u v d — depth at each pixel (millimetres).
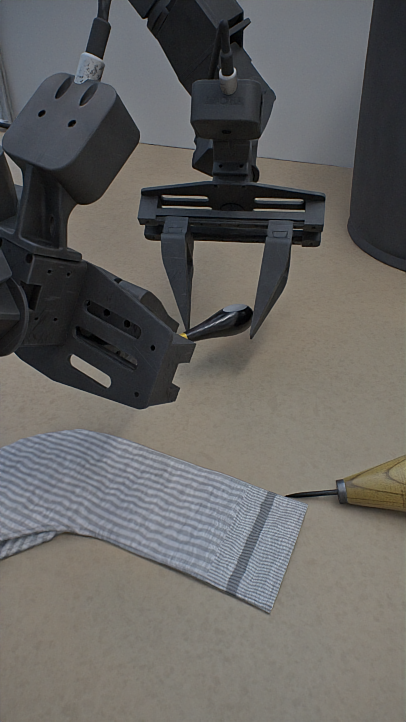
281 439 408
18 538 336
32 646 290
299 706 269
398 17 504
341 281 596
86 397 445
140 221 449
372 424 421
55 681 277
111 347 304
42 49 955
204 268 619
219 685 276
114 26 890
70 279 267
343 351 495
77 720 264
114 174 249
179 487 367
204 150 449
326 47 803
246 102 356
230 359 485
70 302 274
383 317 539
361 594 313
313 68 824
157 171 872
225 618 302
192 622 300
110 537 338
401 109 531
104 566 326
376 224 614
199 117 361
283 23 805
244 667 282
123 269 616
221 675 279
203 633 295
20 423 421
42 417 426
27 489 357
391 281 595
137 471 378
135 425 419
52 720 264
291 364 480
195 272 611
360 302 561
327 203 769
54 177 235
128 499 359
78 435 404
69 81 248
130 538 336
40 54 961
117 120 237
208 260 634
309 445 403
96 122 231
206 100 359
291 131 886
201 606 307
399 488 339
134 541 335
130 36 890
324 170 876
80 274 271
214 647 290
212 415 428
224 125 371
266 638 293
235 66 464
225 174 425
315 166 891
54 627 298
